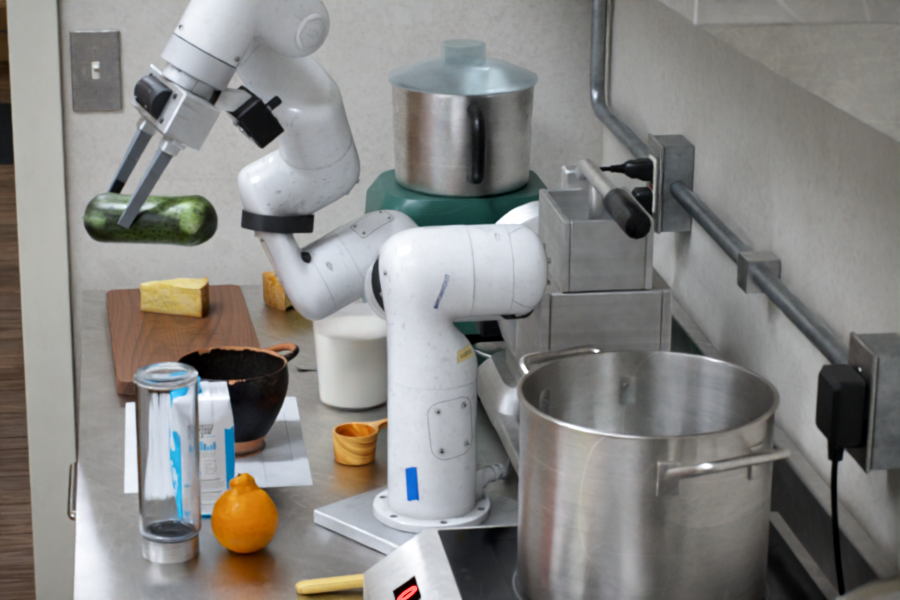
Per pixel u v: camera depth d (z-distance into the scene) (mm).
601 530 1913
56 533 3389
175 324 3034
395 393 2356
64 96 3211
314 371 2912
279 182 2557
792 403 2430
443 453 2354
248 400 2565
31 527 4738
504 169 2991
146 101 2317
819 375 2079
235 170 3278
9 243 6824
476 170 2916
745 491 1928
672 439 1876
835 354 2184
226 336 2986
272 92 2493
